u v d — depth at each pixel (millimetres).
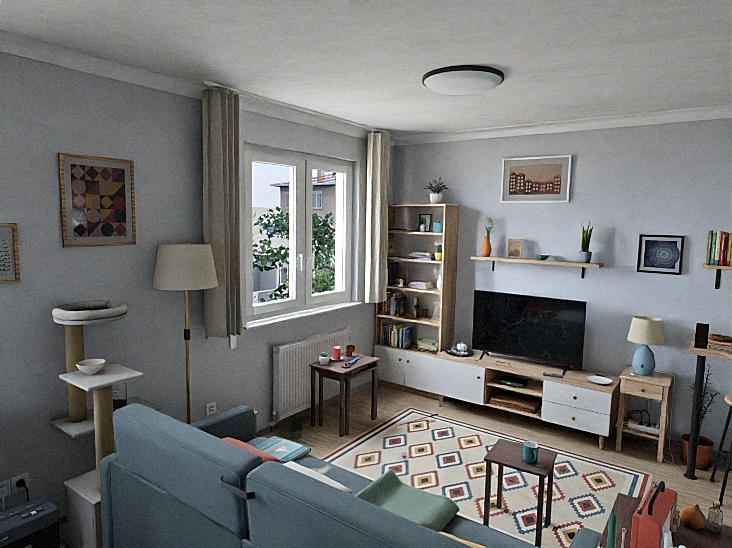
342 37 2296
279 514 1590
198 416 3424
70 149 2626
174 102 3093
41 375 2597
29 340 2538
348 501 1520
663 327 3833
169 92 3060
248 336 3737
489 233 4608
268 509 1622
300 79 3013
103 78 2734
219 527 1790
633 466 3544
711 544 1531
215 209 3206
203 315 3393
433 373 4714
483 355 4460
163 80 2984
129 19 2131
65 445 2722
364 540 1390
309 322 4290
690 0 1849
